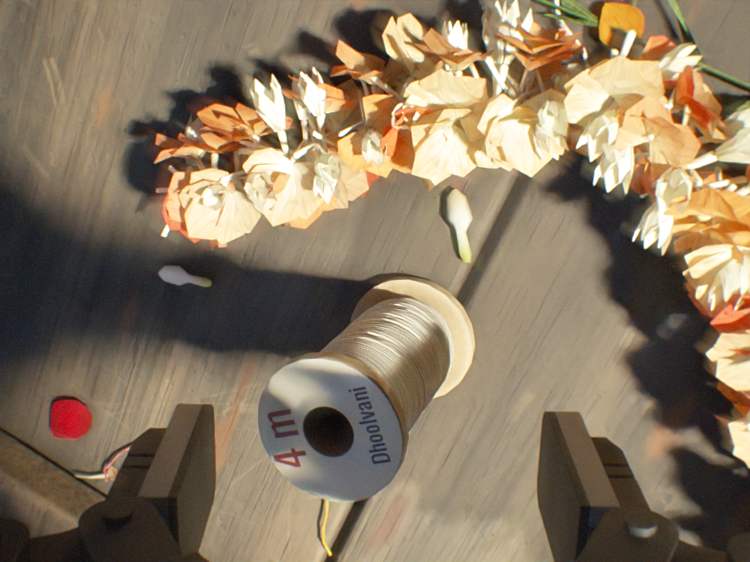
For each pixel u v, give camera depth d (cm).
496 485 26.2
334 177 22.2
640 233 22.7
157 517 15.3
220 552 30.4
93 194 28.0
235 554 30.2
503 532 26.5
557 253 23.5
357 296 25.8
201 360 28.4
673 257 22.6
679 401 23.6
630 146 19.9
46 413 31.2
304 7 24.0
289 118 23.5
